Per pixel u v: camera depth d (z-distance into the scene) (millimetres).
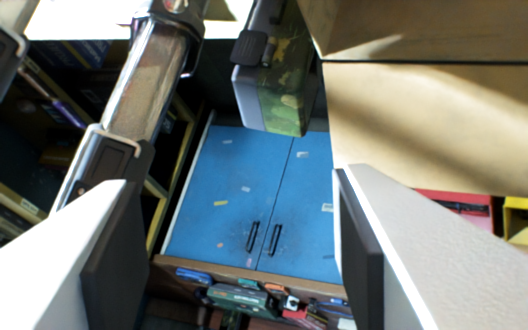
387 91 454
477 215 2602
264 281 2324
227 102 2759
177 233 2590
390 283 72
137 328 3186
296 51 501
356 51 450
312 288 2241
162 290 3020
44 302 64
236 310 2631
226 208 2566
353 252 86
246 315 3000
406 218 80
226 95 2706
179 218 2623
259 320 2981
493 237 72
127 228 94
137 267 100
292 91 489
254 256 2417
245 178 2605
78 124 2107
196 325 3108
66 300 70
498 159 447
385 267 75
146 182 2466
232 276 2389
